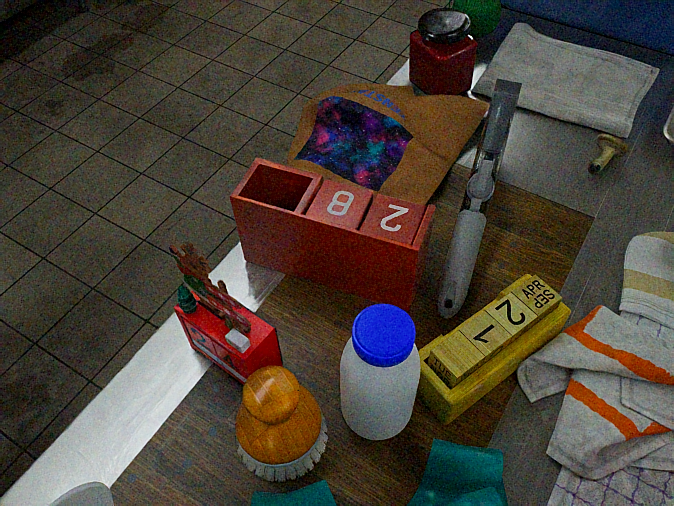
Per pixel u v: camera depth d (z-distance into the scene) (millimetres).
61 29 2382
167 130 1997
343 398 464
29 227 1737
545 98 771
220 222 1742
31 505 477
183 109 2064
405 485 484
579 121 750
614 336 544
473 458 462
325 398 531
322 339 568
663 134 745
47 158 1917
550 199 678
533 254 629
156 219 1751
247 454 471
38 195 1816
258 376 439
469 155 724
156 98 2103
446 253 631
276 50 2278
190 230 1724
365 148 715
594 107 771
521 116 769
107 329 1522
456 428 513
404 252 514
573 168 709
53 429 1360
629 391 515
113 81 2167
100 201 1798
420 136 732
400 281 549
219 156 1916
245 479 488
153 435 512
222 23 2398
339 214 536
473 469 459
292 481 487
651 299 582
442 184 694
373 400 426
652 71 819
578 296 596
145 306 1564
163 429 515
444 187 691
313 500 420
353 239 527
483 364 496
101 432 514
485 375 488
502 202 675
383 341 396
